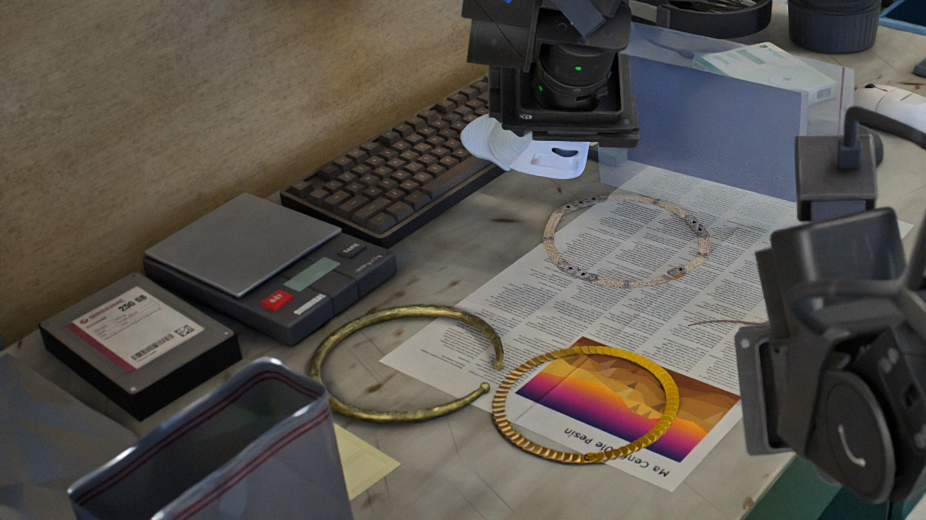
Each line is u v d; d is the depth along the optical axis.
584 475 0.820
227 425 0.598
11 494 0.750
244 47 1.098
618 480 0.816
